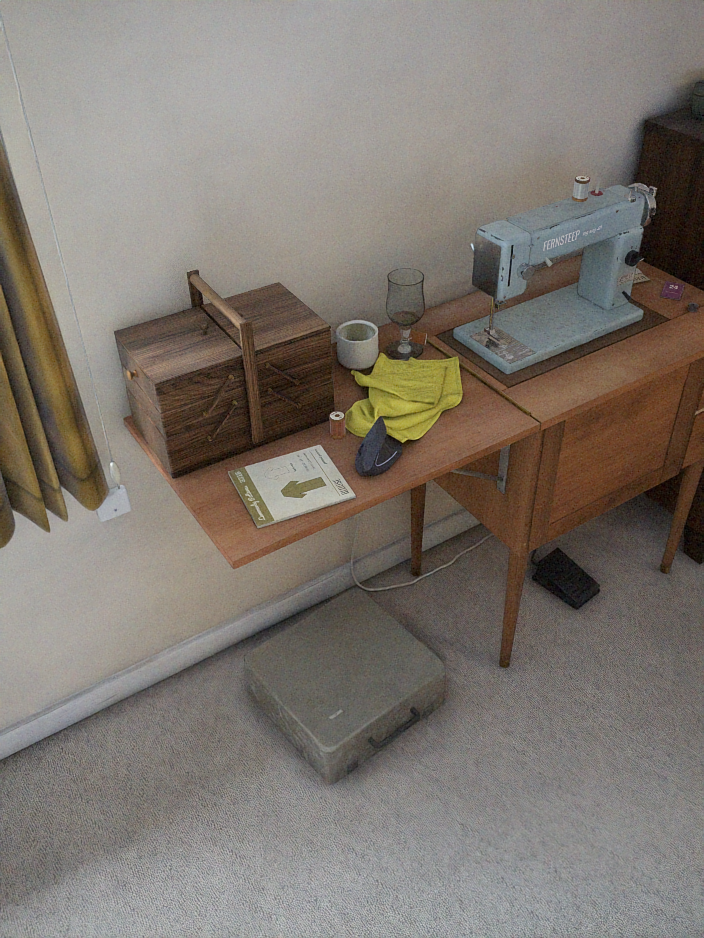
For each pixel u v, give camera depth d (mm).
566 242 1670
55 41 1265
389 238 1790
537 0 1680
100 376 1594
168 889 1726
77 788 1898
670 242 2058
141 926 1673
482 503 1887
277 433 1569
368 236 1758
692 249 2013
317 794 1873
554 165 1934
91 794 1887
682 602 2257
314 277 1739
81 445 1431
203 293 1496
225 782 1900
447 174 1784
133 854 1782
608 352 1771
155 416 1453
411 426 1592
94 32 1287
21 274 1220
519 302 1936
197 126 1446
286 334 1482
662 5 1859
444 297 1964
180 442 1467
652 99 1991
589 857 1753
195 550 1958
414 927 1659
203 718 2026
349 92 1565
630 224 1744
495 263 1617
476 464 1850
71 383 1380
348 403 1661
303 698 1912
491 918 1668
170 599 1997
